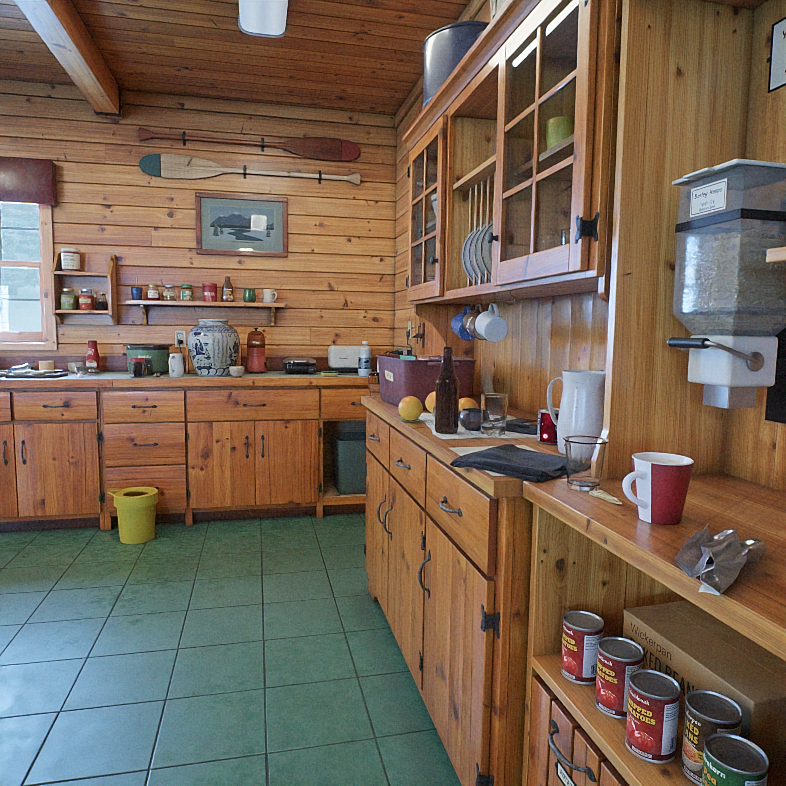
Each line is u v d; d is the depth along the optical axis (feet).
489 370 8.328
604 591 4.021
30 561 9.817
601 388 4.584
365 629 7.755
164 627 7.723
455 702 4.782
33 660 6.897
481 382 8.630
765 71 3.757
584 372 4.861
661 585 4.122
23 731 5.675
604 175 3.863
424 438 5.429
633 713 3.016
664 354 3.941
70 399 10.967
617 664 3.277
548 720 3.722
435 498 5.272
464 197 7.001
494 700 4.156
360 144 13.686
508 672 4.079
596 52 3.865
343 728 5.809
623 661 3.265
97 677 6.588
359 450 12.564
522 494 3.901
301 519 12.227
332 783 5.093
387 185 13.920
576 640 3.617
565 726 3.512
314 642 7.412
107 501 11.294
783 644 1.943
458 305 8.784
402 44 10.303
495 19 5.174
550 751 3.696
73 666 6.792
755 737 2.866
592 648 3.600
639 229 3.807
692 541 2.596
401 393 7.297
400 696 6.335
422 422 6.269
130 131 12.571
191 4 9.085
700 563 2.278
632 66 3.683
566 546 3.919
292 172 13.308
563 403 4.688
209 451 11.631
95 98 11.356
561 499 3.436
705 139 3.850
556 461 4.314
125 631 7.603
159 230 12.898
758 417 3.850
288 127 13.289
